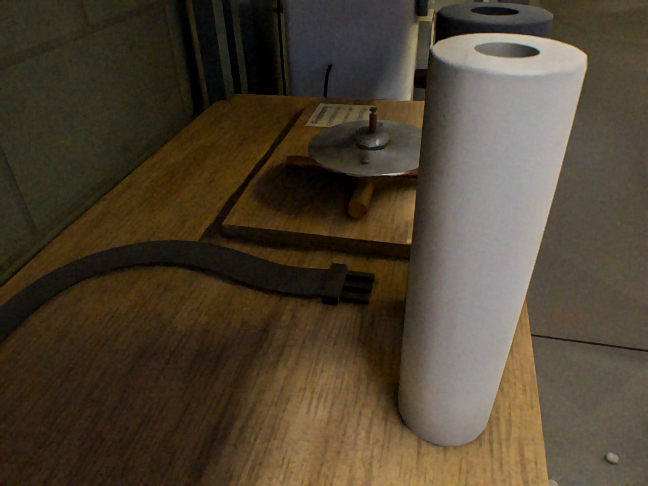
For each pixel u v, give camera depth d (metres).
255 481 0.306
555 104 0.183
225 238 0.534
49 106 0.579
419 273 0.257
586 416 0.567
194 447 0.328
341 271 0.457
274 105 0.879
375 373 0.372
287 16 1.002
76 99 0.623
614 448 0.532
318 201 0.555
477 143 0.195
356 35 0.984
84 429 0.342
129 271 0.494
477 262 0.226
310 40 1.014
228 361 0.389
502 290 0.237
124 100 0.722
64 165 0.617
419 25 1.018
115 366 0.391
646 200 0.953
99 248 0.531
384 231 0.498
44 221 0.594
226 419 0.345
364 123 0.616
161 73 0.809
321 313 0.429
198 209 0.589
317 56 1.030
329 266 0.483
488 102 0.184
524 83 0.176
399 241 0.482
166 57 0.818
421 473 0.305
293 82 1.081
